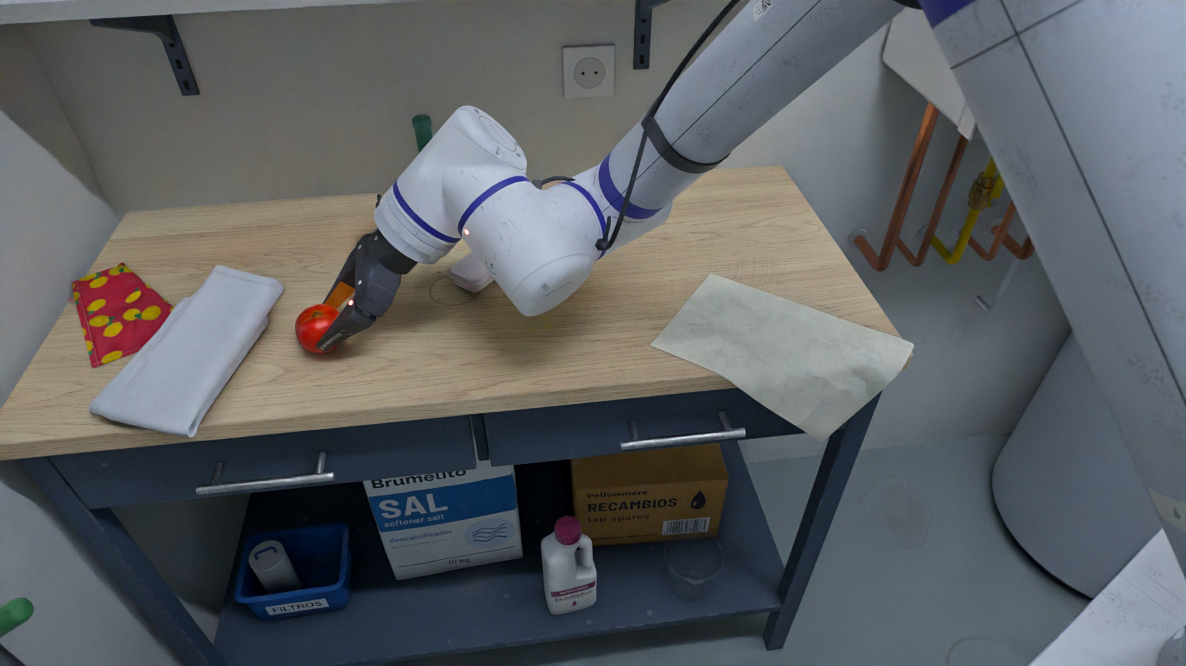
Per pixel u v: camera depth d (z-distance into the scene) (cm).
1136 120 28.6
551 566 127.6
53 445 83.7
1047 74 29.9
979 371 179.5
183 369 86.2
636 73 117.4
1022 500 164.1
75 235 109.2
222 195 121.5
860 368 92.7
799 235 114.5
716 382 92.0
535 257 75.5
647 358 93.2
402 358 93.2
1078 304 34.3
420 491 127.8
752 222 117.3
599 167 81.3
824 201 139.1
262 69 108.9
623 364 92.4
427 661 151.7
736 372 91.3
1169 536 37.3
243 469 94.0
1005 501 170.7
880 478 187.4
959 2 31.5
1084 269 32.8
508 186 77.7
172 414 82.5
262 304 92.1
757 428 102.8
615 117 122.0
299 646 134.8
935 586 164.4
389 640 135.7
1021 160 32.9
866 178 136.9
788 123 127.1
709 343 95.2
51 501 93.1
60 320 99.0
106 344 95.1
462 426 94.2
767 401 92.6
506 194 77.2
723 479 139.2
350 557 146.1
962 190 141.8
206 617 140.8
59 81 105.9
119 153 114.3
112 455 89.1
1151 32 27.5
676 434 101.2
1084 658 65.8
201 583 140.1
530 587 143.9
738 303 101.4
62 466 89.2
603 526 146.2
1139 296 31.2
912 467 190.0
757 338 95.9
